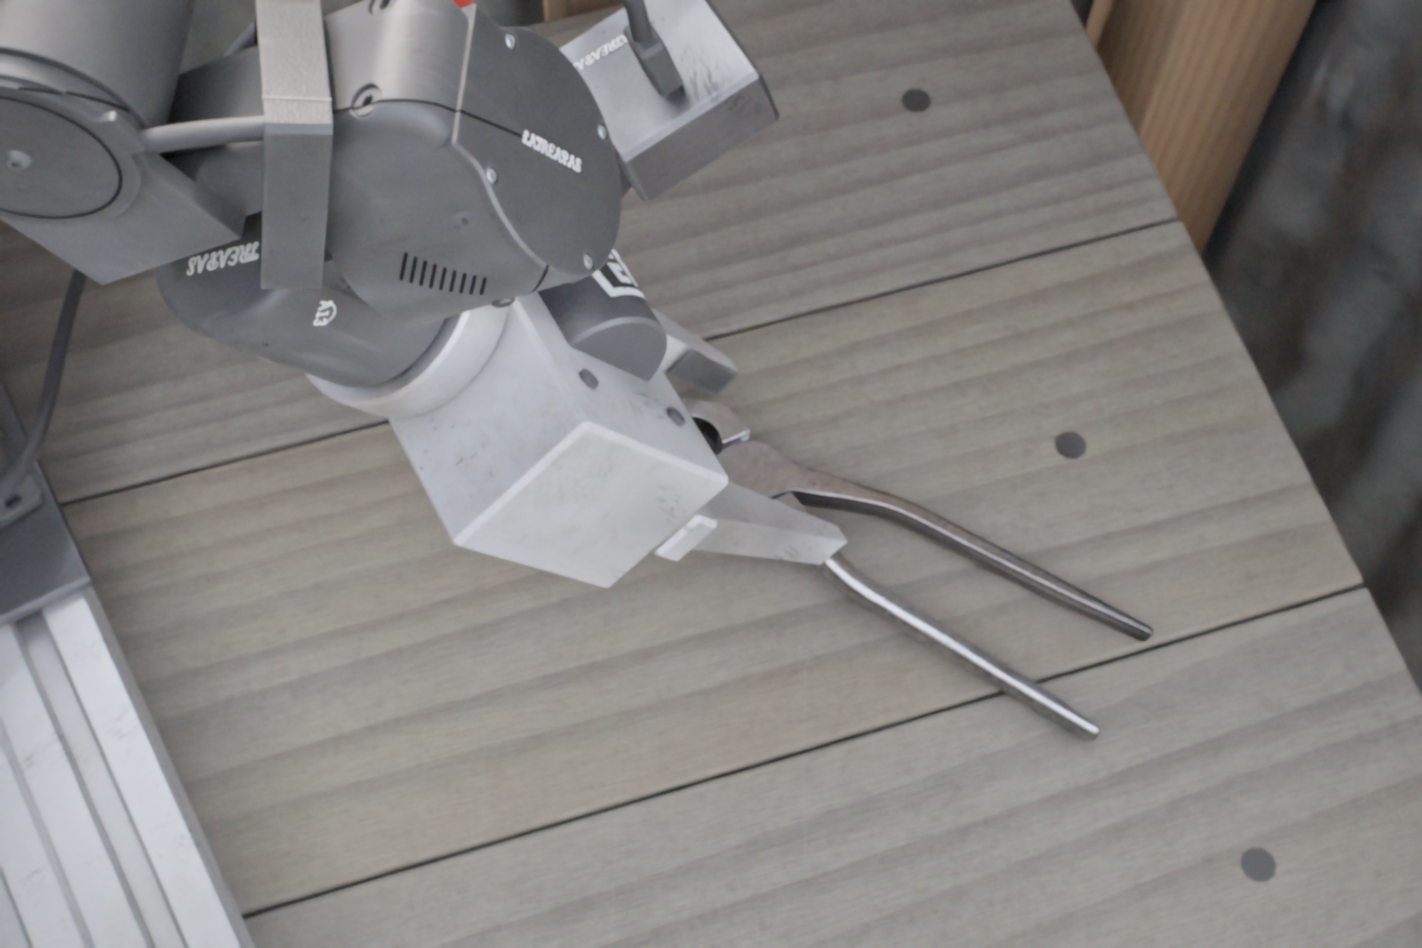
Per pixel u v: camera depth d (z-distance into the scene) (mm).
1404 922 634
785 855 637
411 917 624
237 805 639
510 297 448
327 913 624
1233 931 630
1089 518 697
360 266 438
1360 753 660
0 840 590
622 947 622
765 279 739
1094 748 658
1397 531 1062
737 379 719
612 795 645
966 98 782
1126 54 1010
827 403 715
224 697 656
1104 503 700
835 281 740
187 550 680
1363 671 674
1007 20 801
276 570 678
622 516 528
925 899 632
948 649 660
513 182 424
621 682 663
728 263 742
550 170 438
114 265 446
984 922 629
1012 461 707
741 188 758
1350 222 1005
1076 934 628
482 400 504
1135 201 761
